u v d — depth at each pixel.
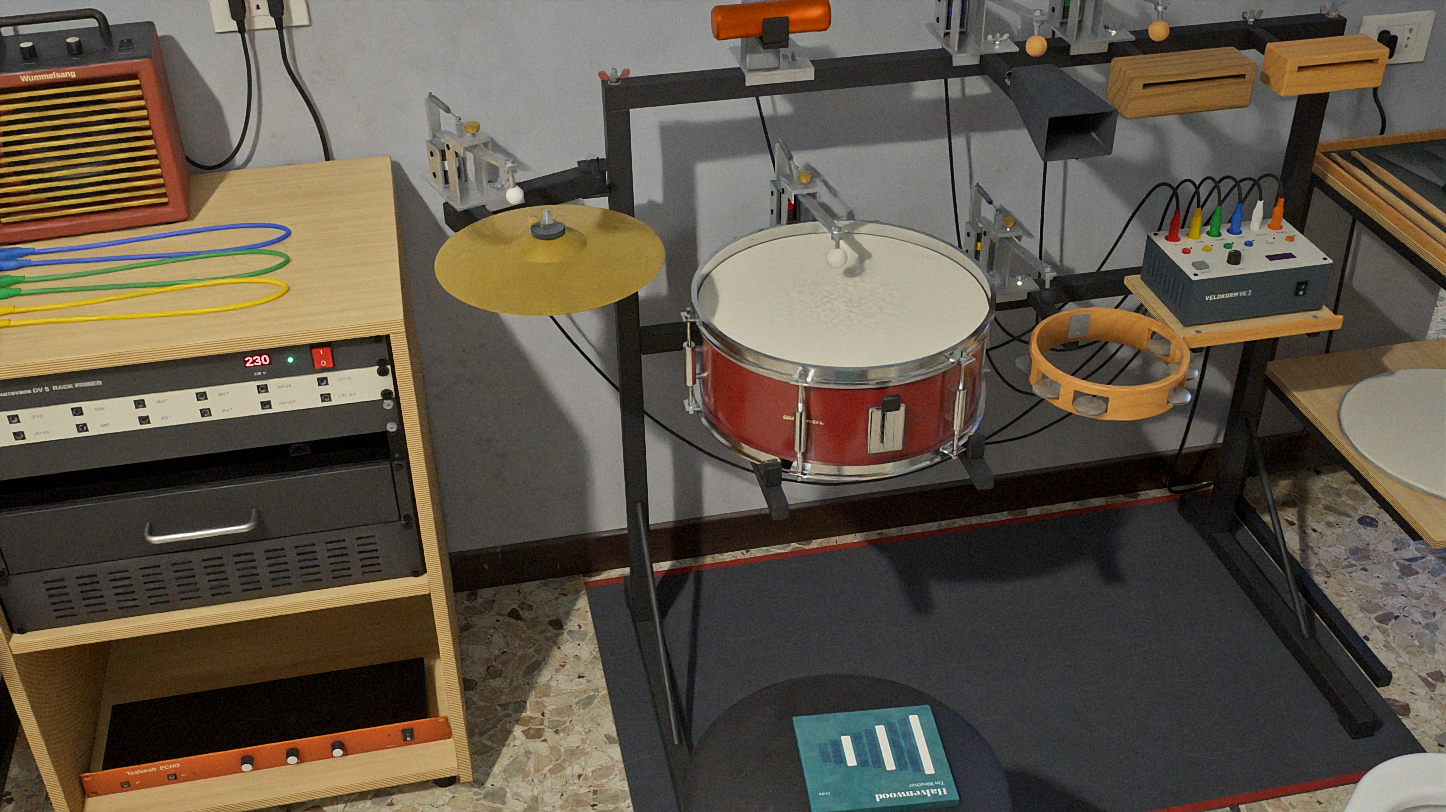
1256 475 2.584
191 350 1.615
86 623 1.806
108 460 1.690
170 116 1.812
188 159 1.945
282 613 1.841
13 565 1.738
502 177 2.079
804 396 1.707
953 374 1.737
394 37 1.940
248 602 1.837
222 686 2.180
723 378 1.775
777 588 2.440
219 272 1.741
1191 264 2.020
